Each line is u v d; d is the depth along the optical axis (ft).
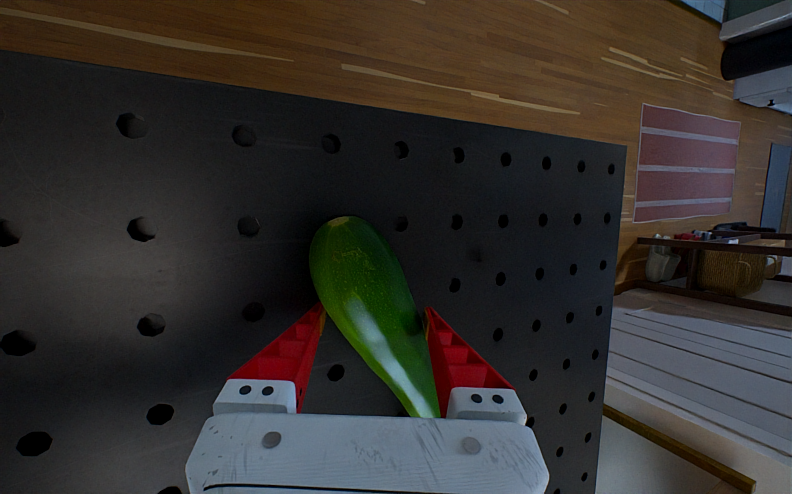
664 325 4.255
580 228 1.084
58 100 0.485
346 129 0.687
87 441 0.548
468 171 0.845
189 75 2.571
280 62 2.855
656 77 5.488
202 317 0.605
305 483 0.304
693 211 6.613
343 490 0.300
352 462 0.326
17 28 2.126
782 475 2.002
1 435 0.499
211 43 2.612
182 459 0.618
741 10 6.144
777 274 6.209
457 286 0.887
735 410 2.514
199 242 0.589
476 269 0.897
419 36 3.428
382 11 3.217
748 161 7.575
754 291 5.208
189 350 0.602
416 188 0.781
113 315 0.545
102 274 0.532
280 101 0.623
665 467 2.554
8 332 0.490
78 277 0.519
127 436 0.573
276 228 0.646
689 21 5.748
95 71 0.500
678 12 5.560
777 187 8.555
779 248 4.320
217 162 0.587
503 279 0.959
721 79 6.525
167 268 0.571
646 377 3.004
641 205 5.710
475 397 0.430
